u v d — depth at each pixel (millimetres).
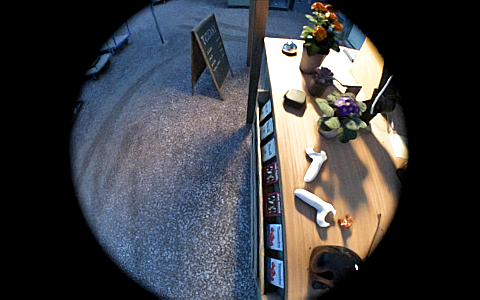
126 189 1291
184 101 1808
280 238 457
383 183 399
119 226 1134
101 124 1659
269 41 776
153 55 2368
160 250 1064
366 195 384
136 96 1875
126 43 2671
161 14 3503
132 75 2109
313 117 516
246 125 1553
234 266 1029
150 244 1084
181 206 1235
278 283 405
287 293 285
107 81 2075
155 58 2316
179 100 1823
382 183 399
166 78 2040
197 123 1651
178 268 1007
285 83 601
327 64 682
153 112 1730
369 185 398
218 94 1865
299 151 452
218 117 1693
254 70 1001
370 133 487
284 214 370
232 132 1589
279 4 3371
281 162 434
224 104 1784
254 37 805
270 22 3009
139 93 1902
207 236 1126
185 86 1946
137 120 1677
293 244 333
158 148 1496
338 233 341
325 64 681
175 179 1343
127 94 1897
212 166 1405
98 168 1383
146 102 1816
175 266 1013
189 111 1729
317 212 358
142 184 1319
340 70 663
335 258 233
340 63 694
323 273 266
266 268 471
